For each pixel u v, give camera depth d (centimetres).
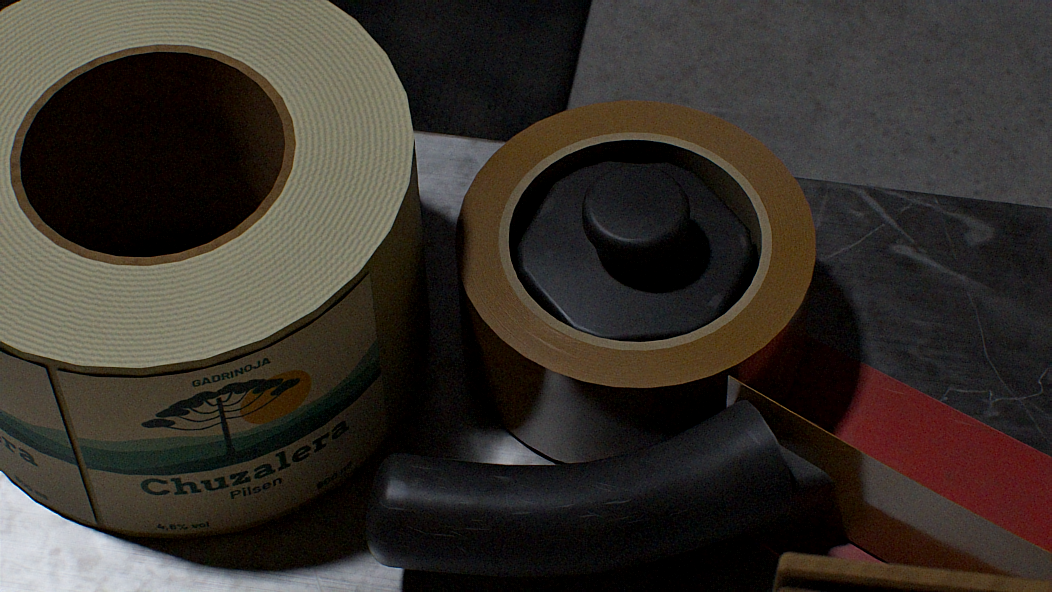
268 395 65.7
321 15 70.4
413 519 65.8
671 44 196.1
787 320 68.7
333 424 68.8
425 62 194.8
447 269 76.3
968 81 193.2
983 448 71.8
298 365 65.4
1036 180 187.1
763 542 69.7
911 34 196.3
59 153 70.4
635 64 194.9
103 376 63.6
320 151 67.3
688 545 67.3
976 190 186.7
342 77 68.9
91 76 69.5
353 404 68.9
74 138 70.7
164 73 70.4
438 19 197.6
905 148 189.3
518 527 65.7
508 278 69.7
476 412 73.1
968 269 75.9
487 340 69.5
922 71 193.9
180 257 65.2
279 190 66.5
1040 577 65.0
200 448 66.6
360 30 70.0
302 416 67.4
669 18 197.8
